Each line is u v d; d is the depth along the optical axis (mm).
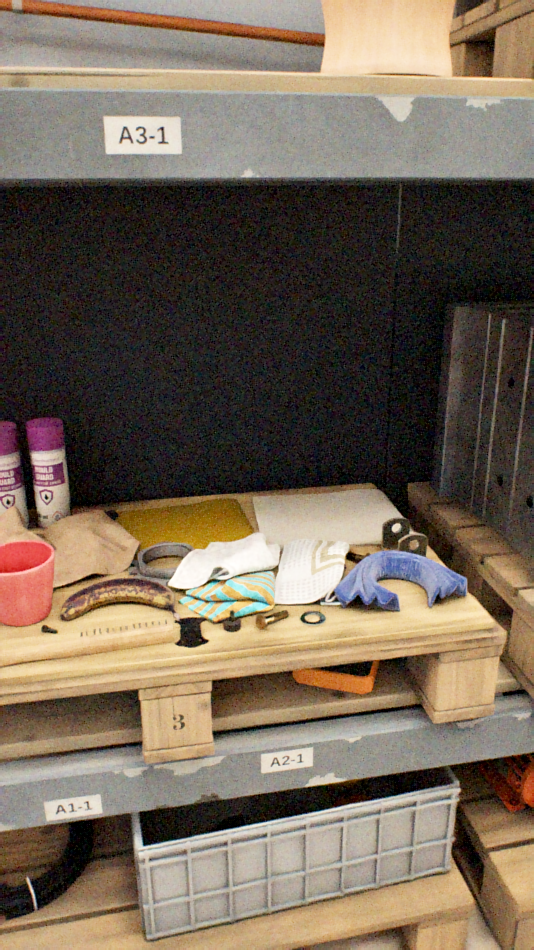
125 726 1116
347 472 1644
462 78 873
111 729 1110
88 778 1065
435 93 872
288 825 1177
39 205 1337
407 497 1696
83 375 1460
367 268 1492
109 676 986
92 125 772
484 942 1349
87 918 1254
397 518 1283
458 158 856
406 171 850
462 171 862
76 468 1523
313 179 836
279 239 1439
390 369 1679
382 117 824
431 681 1116
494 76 1137
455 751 1183
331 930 1214
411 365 1584
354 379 1570
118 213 1367
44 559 1120
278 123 806
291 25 1396
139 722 1124
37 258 1368
